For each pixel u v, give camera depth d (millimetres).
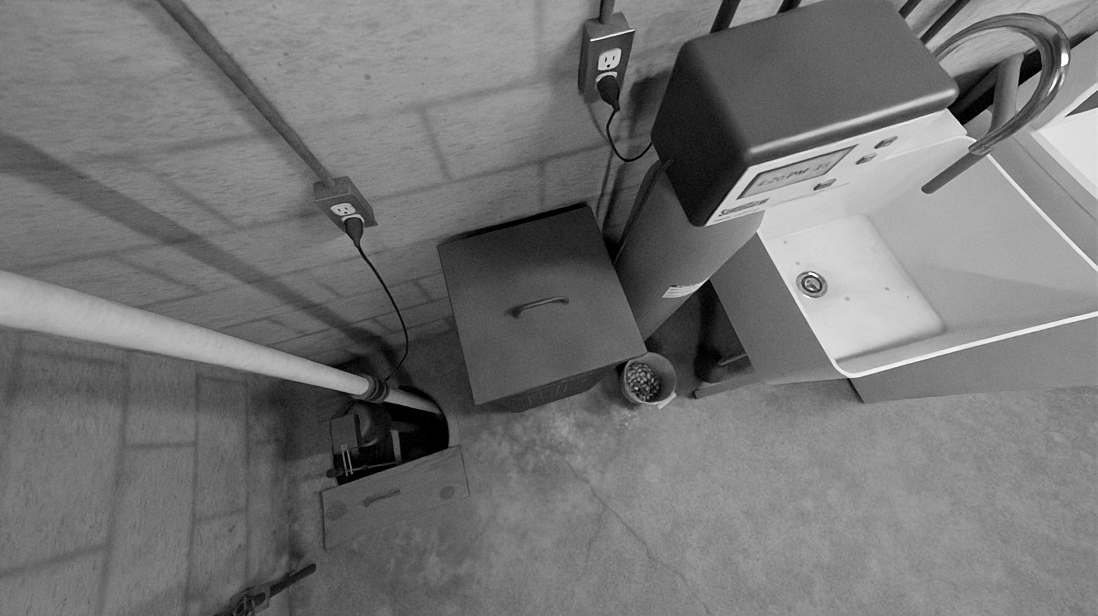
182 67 538
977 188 1104
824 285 1290
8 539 861
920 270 1265
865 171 626
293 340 1377
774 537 1543
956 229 1162
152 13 486
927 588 1509
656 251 872
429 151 765
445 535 1529
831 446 1651
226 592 1246
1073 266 999
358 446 1268
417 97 655
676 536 1536
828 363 908
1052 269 1027
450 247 1015
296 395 1697
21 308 445
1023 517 1591
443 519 1546
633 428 1661
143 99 563
